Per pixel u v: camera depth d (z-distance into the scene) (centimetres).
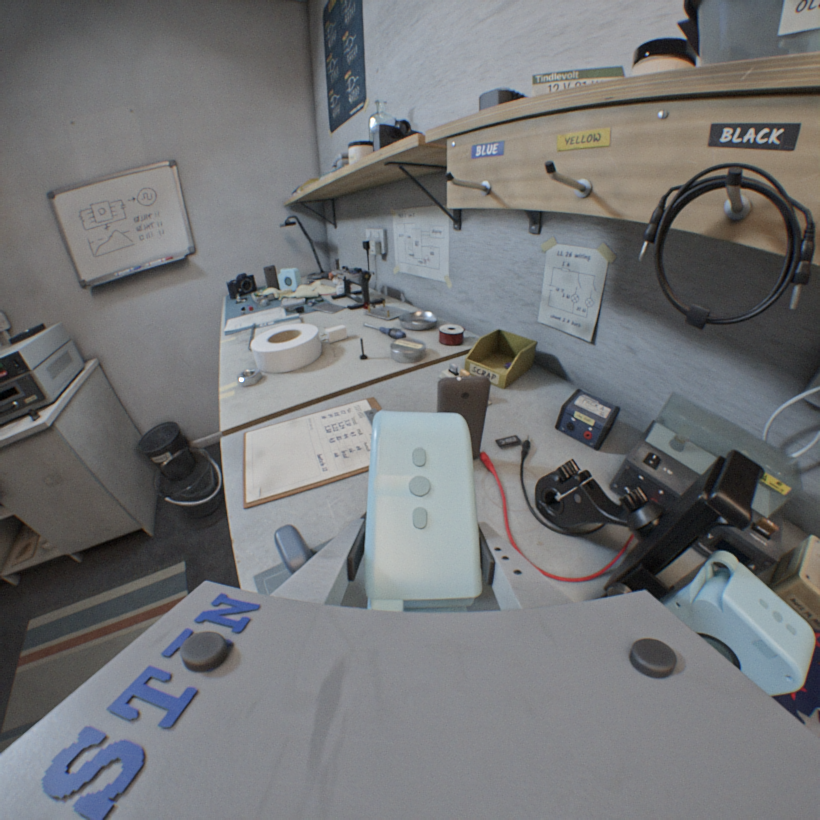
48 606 71.1
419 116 58.3
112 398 114.9
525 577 7.3
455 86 45.7
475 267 65.7
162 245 104.1
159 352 127.2
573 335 50.1
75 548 87.0
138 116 70.1
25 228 64.5
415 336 71.3
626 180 18.0
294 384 54.6
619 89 14.0
